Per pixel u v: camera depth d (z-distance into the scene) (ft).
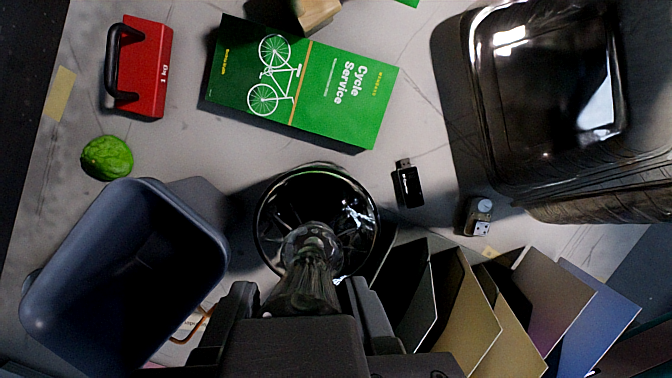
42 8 3.637
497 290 1.029
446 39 1.129
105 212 0.872
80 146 1.279
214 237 0.845
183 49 1.177
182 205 0.873
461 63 1.145
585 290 0.847
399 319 0.934
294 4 0.856
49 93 1.236
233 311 0.373
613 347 1.501
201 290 0.898
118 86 1.140
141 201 0.967
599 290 0.980
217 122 1.232
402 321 0.907
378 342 0.319
